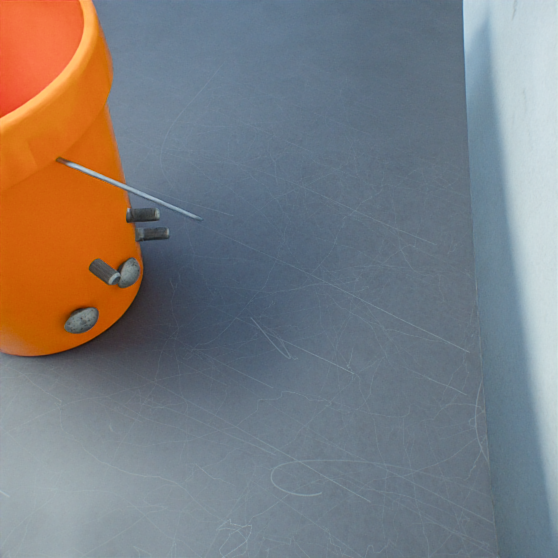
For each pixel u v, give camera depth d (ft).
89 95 0.949
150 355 1.538
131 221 1.397
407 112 2.277
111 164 1.199
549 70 2.522
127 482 1.323
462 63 2.513
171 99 2.305
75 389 1.471
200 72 2.436
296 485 1.323
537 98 2.604
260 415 1.431
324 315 1.632
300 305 1.653
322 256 1.778
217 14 2.759
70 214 1.088
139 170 2.024
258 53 2.543
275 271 1.735
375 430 1.412
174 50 2.543
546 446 2.020
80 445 1.377
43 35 1.288
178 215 1.883
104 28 2.645
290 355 1.544
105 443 1.381
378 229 1.859
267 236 1.830
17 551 1.240
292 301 1.662
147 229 1.545
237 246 1.799
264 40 2.615
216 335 1.582
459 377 1.513
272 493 1.311
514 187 2.726
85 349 1.547
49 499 1.299
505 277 2.670
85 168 0.977
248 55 2.531
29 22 1.277
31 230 1.022
